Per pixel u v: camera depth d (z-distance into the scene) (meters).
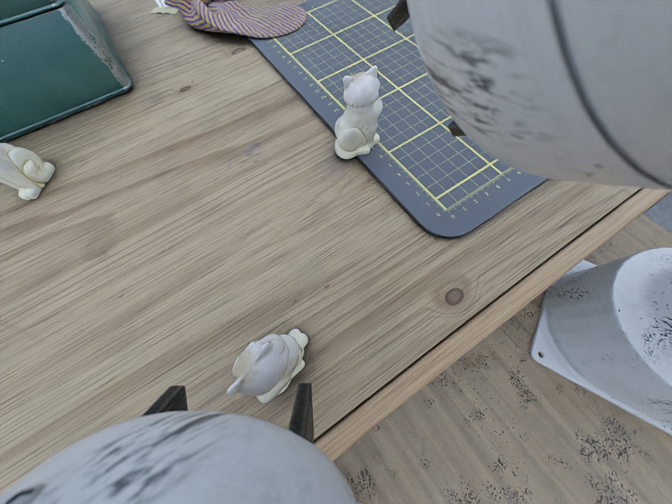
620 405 0.225
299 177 0.185
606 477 0.210
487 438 0.224
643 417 0.220
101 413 0.131
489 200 0.164
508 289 0.147
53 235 0.177
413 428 0.230
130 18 0.287
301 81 0.222
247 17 0.268
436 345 0.137
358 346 0.137
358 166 0.186
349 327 0.141
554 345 0.245
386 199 0.173
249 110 0.217
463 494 0.210
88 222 0.179
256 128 0.208
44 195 0.192
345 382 0.130
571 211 0.162
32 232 0.179
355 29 0.248
